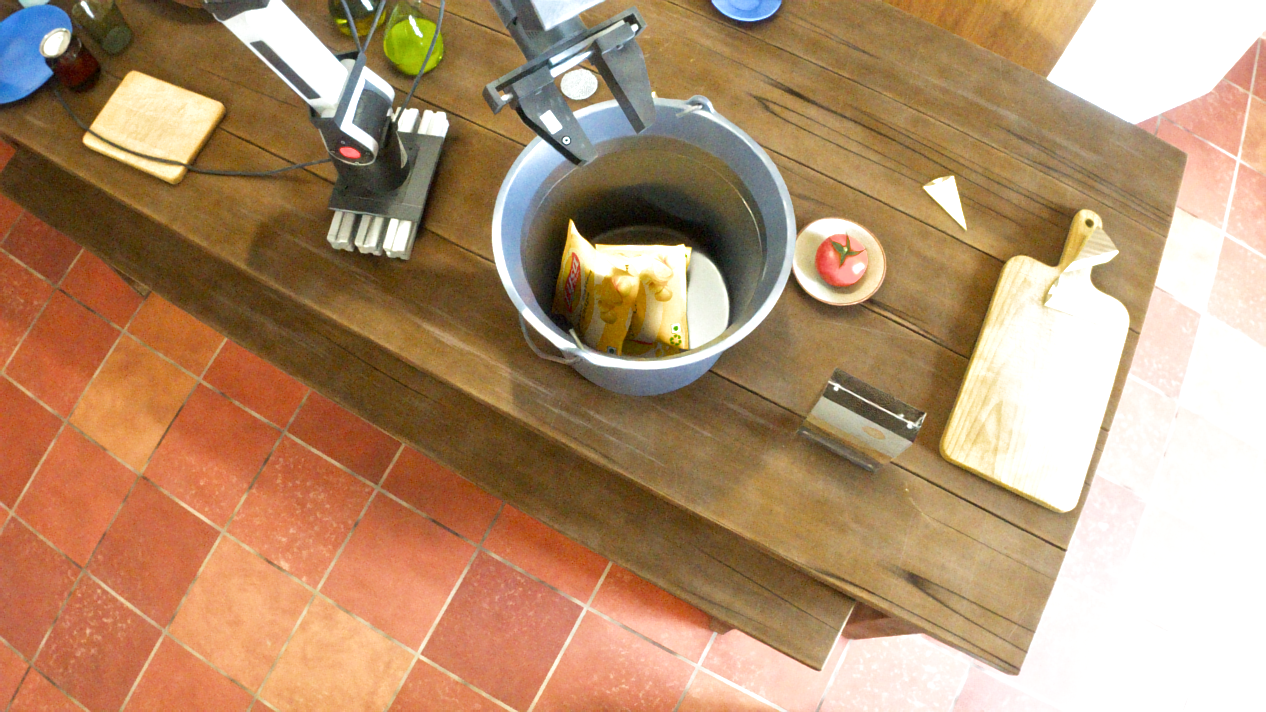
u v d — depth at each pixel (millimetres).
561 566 1780
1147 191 1179
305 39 914
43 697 1695
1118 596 1730
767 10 1260
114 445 1871
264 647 1734
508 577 1775
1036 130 1211
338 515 1818
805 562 1030
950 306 1127
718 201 1049
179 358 1933
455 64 1257
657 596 1759
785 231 916
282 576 1779
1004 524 1038
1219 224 2000
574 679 1710
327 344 1457
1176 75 1772
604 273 989
